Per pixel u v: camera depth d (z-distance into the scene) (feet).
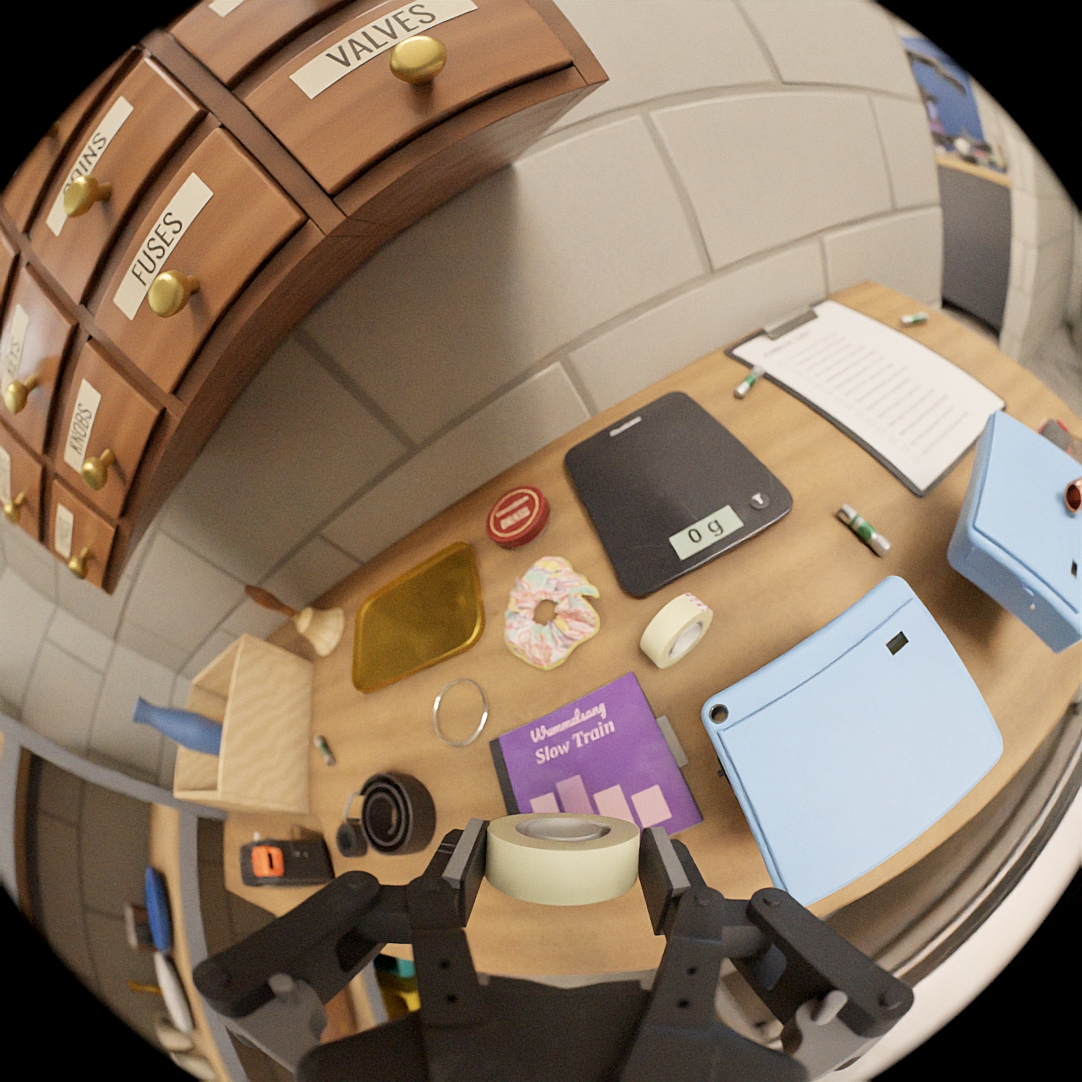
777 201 0.876
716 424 1.096
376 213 0.415
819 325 1.121
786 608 0.760
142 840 1.121
